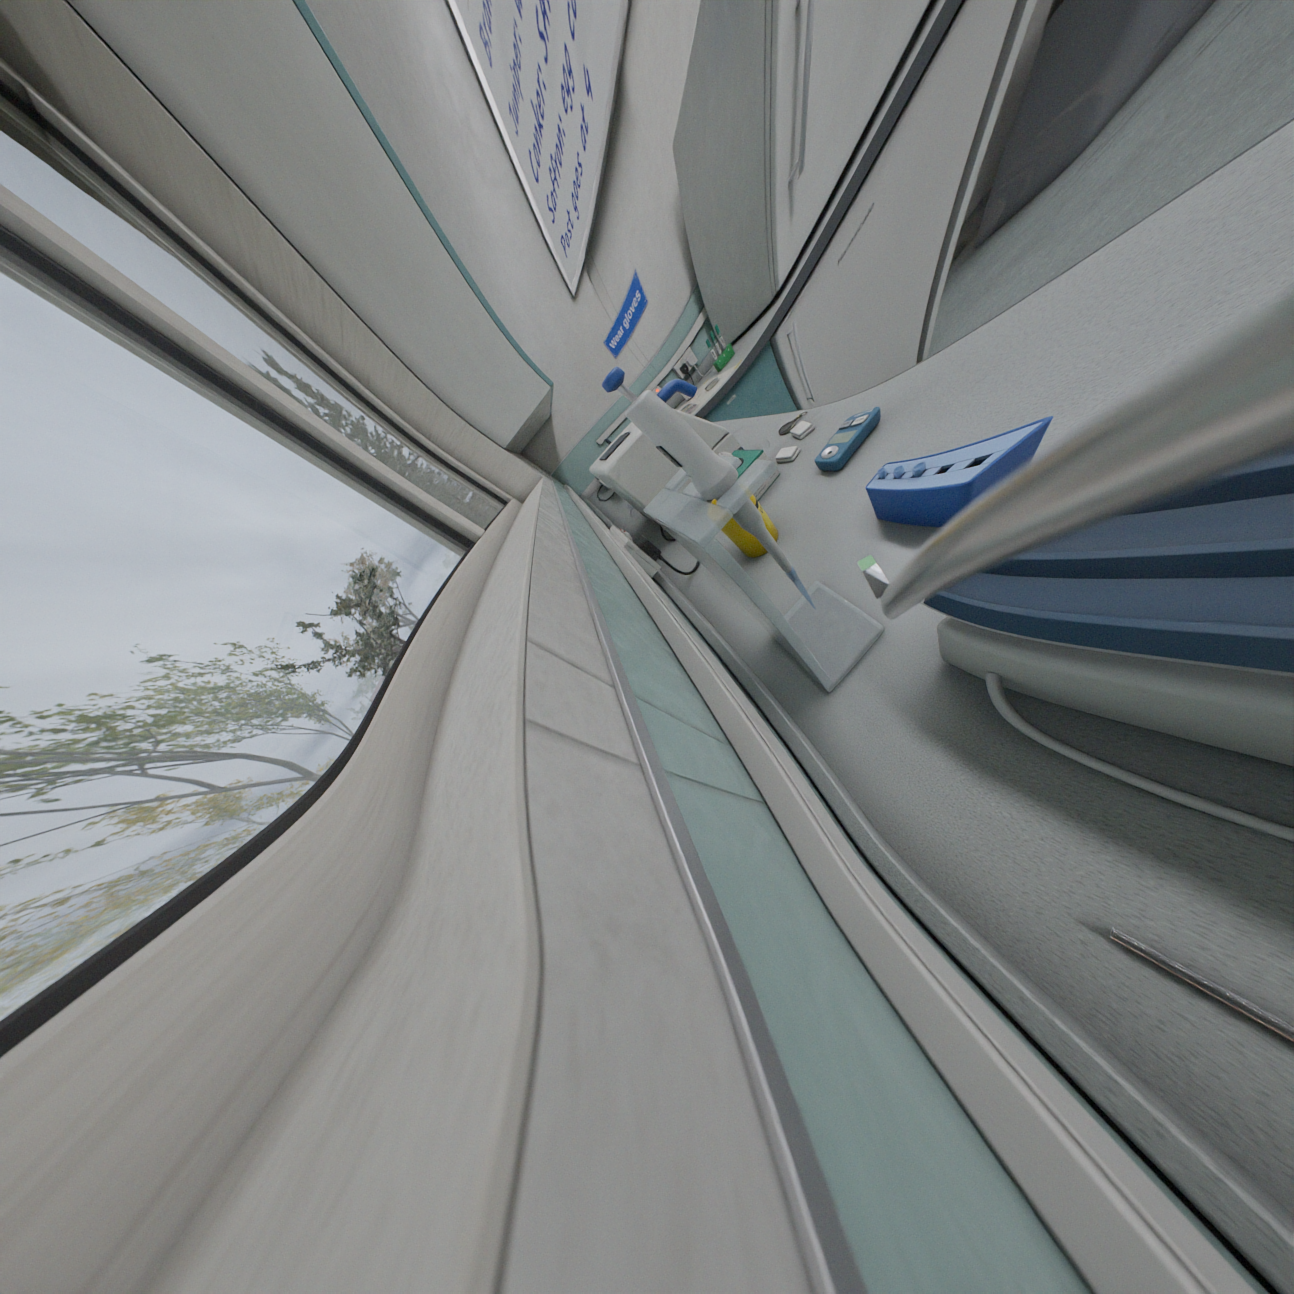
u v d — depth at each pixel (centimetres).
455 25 116.3
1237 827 18.6
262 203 76.0
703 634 49.8
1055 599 17.4
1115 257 36.5
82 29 68.4
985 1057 8.2
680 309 147.5
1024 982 17.0
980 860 20.8
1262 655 14.4
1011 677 21.3
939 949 17.1
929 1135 7.0
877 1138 5.9
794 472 58.6
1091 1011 18.5
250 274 74.7
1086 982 18.6
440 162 120.5
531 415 103.6
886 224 118.3
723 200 119.3
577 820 6.9
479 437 94.3
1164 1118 15.0
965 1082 8.3
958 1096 8.4
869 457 44.7
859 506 42.7
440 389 88.5
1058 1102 8.5
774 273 117.0
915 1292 5.1
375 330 82.0
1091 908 18.9
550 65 119.8
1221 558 15.7
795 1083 5.2
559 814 6.7
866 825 22.2
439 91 117.8
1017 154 159.2
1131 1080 16.0
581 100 122.4
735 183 115.1
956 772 22.9
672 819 8.9
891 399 46.9
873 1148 5.7
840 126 109.2
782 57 101.4
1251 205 32.4
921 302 133.0
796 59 102.4
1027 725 21.0
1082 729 20.9
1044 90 153.7
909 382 46.0
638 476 71.2
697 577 68.4
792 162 107.7
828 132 108.6
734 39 106.4
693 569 69.3
